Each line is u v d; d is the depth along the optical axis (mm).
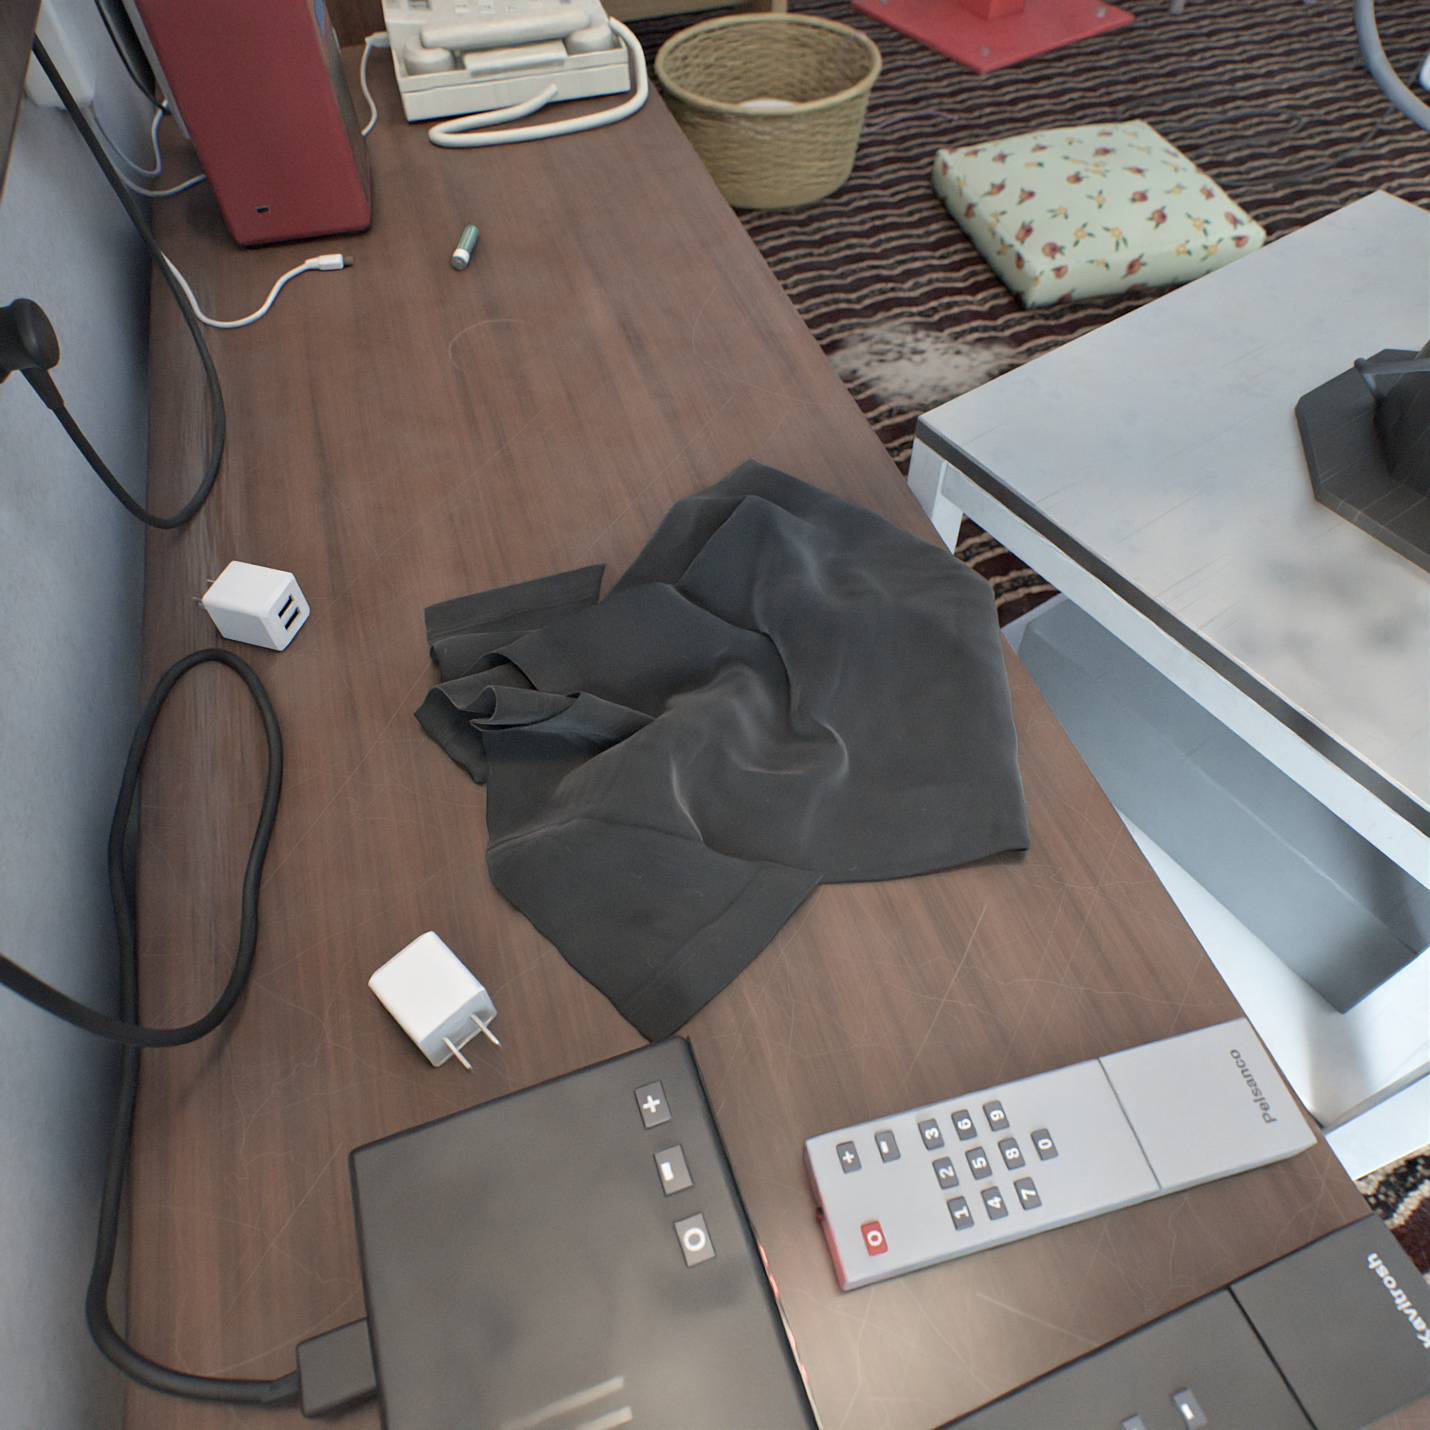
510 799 462
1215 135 1898
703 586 513
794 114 1620
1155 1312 341
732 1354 306
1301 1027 698
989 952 417
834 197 1798
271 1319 346
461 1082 391
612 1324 312
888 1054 394
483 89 853
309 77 668
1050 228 1553
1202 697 558
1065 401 651
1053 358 678
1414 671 518
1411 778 481
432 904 436
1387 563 562
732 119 1641
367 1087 391
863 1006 405
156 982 418
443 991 382
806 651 472
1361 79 2019
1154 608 554
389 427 626
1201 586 555
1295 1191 362
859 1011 404
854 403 630
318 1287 352
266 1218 365
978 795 441
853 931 424
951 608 497
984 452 624
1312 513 586
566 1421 298
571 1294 317
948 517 693
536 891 424
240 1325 345
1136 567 565
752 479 578
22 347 436
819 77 1859
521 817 457
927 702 471
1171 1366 315
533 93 864
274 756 476
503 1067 394
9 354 438
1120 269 1556
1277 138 1886
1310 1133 354
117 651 562
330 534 571
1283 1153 352
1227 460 615
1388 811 492
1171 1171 348
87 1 867
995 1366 333
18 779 424
